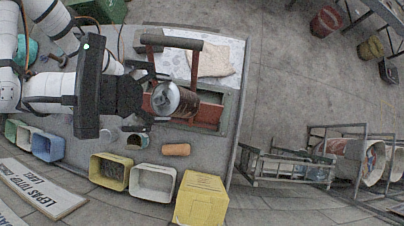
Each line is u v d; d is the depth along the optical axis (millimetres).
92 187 634
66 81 198
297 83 1589
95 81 159
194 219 471
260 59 1603
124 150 751
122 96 275
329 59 1613
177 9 1642
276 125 1560
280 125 1560
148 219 521
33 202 326
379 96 1590
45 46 793
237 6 1647
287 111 1569
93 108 160
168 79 329
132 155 750
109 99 240
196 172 728
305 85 1588
